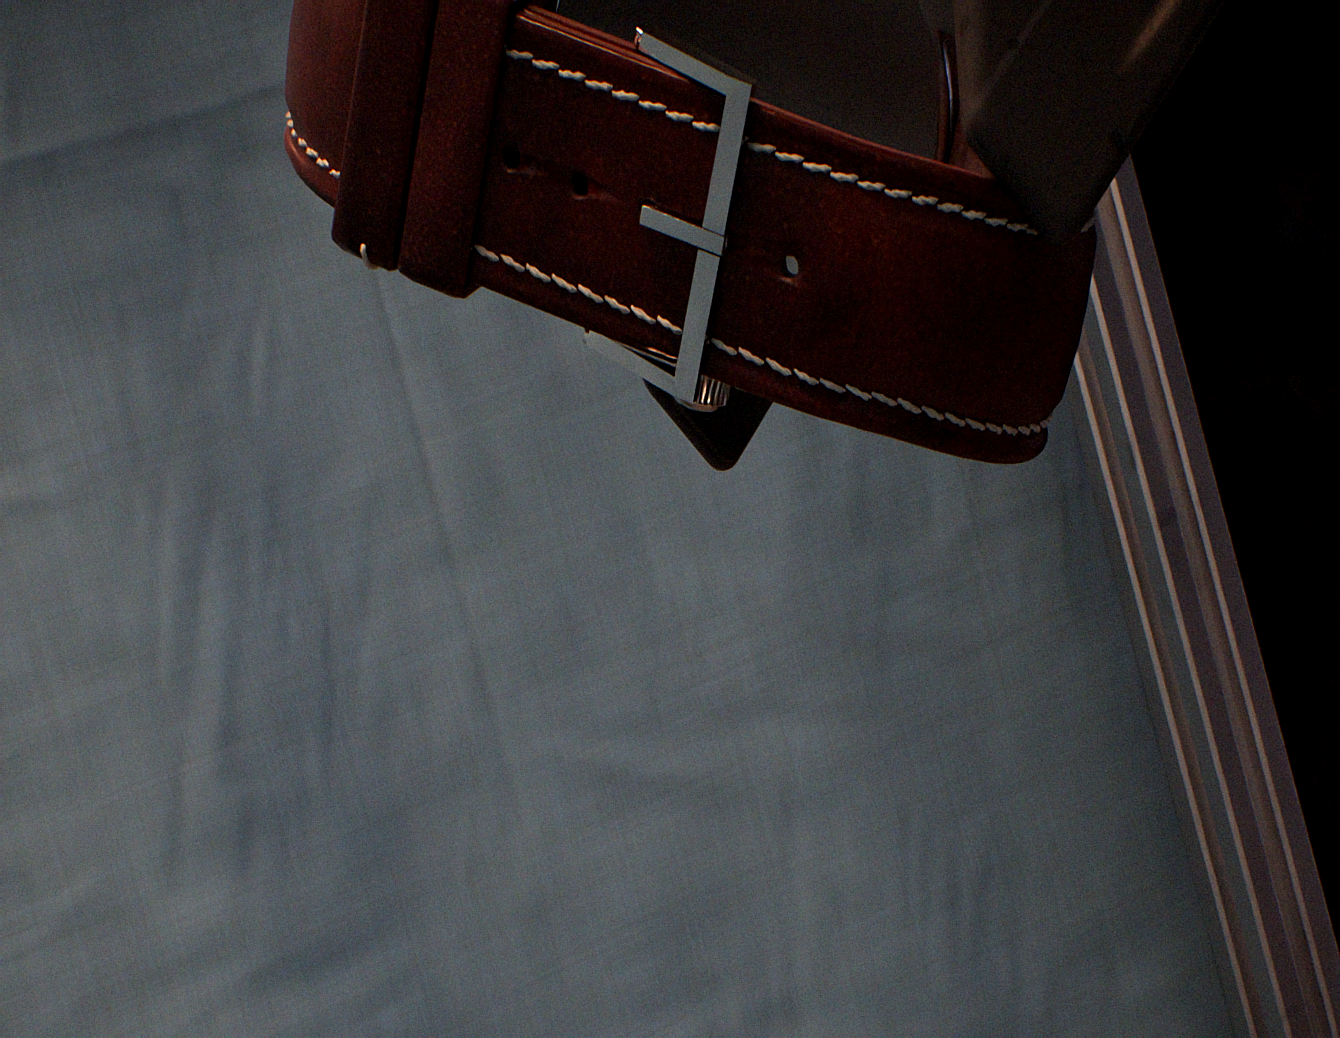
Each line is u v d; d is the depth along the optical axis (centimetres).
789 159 29.6
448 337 109.1
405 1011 106.0
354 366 107.8
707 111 29.7
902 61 33.1
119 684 101.9
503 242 30.5
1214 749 115.7
